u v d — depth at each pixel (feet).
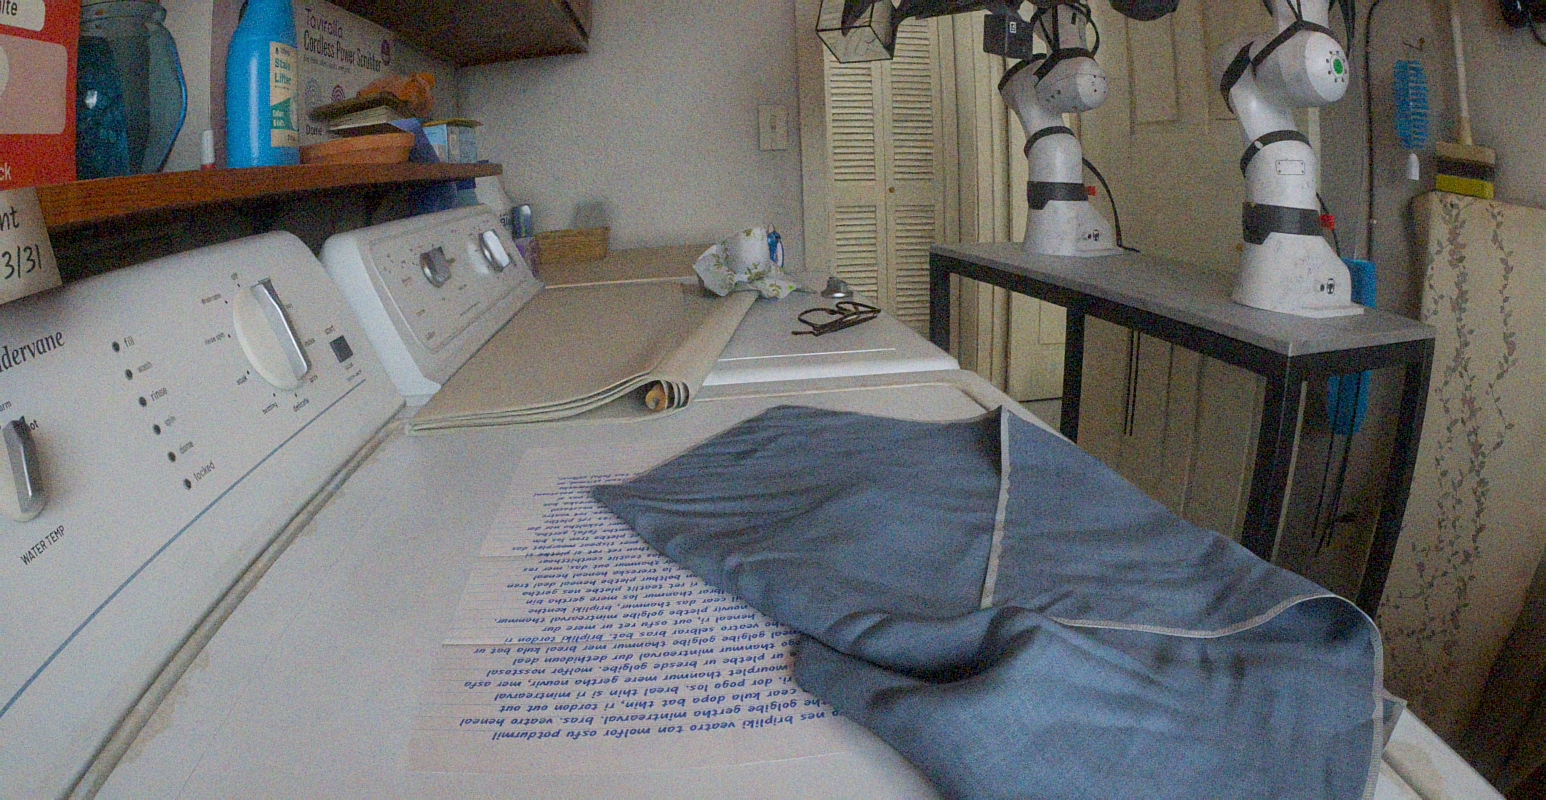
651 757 0.808
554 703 0.900
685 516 1.396
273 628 1.023
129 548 0.914
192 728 0.758
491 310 3.345
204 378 1.300
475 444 1.845
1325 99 2.511
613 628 1.071
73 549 0.785
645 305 3.412
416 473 1.663
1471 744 2.848
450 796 0.724
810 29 6.095
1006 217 11.305
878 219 12.005
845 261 12.152
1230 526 5.198
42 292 0.887
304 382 1.700
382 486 1.598
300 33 2.489
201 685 0.852
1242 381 5.020
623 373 2.086
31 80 0.734
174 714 0.776
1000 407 1.720
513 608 1.119
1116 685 0.752
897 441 1.759
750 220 6.517
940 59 11.405
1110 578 1.106
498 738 0.828
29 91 0.734
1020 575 1.141
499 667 0.970
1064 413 5.989
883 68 11.381
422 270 2.734
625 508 1.386
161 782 0.646
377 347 2.281
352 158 2.359
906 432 1.813
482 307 3.235
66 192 0.804
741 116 6.276
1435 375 3.264
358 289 2.242
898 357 2.544
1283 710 0.734
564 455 1.756
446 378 2.411
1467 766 0.554
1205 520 5.556
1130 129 6.256
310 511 1.488
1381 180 3.778
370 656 0.973
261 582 1.158
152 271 1.225
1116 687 0.750
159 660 0.866
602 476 1.629
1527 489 2.518
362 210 3.941
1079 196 4.711
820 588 1.033
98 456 0.915
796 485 1.531
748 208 6.488
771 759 0.802
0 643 0.568
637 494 1.474
